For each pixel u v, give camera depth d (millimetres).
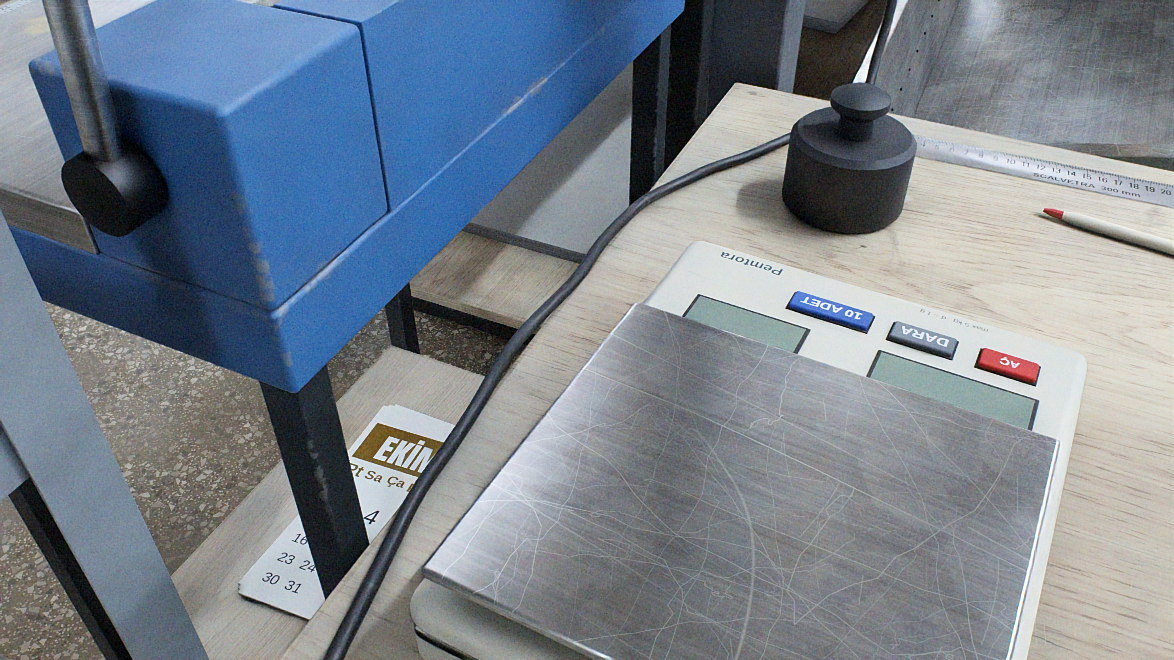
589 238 1679
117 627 470
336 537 656
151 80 460
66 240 560
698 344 438
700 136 702
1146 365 513
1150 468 457
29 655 1354
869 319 475
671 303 489
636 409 406
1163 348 523
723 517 362
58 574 966
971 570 344
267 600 1106
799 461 384
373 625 393
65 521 422
